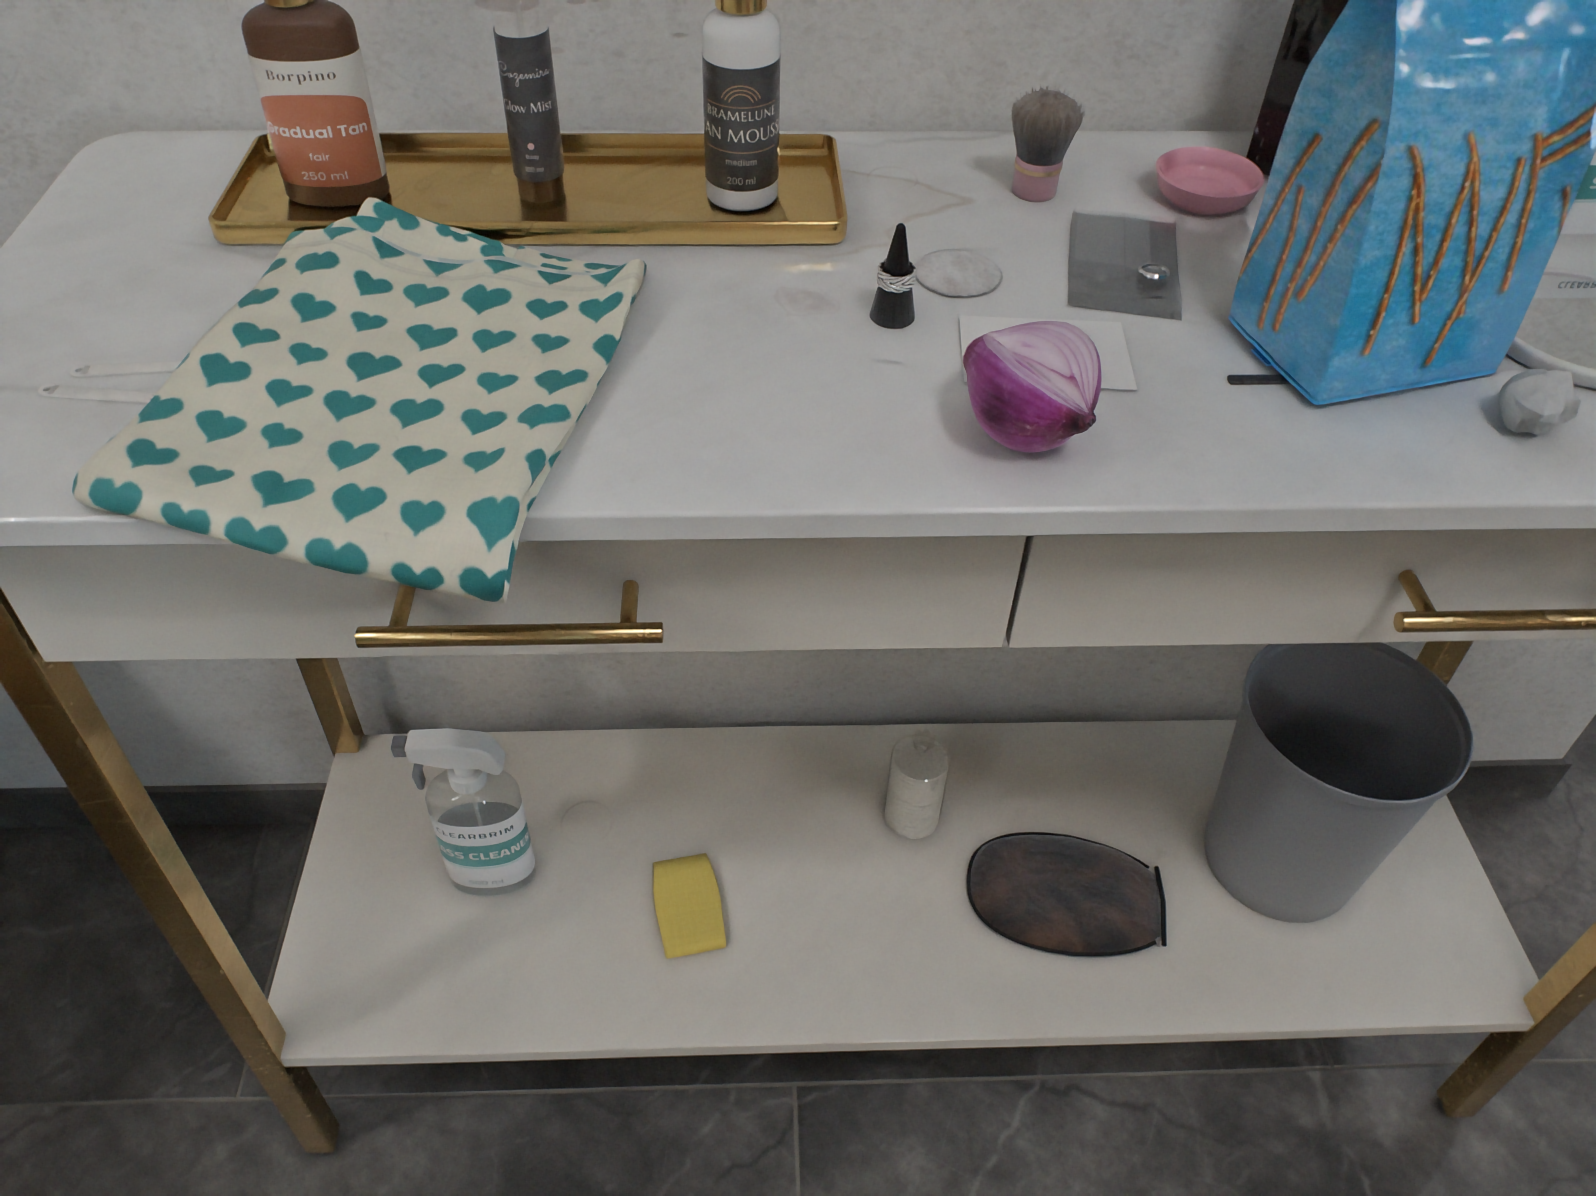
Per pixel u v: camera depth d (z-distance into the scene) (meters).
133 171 0.877
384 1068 1.336
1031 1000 1.170
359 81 0.789
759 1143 1.287
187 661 1.354
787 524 0.637
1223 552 0.708
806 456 0.664
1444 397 0.712
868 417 0.689
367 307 0.744
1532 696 1.484
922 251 0.819
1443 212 0.636
